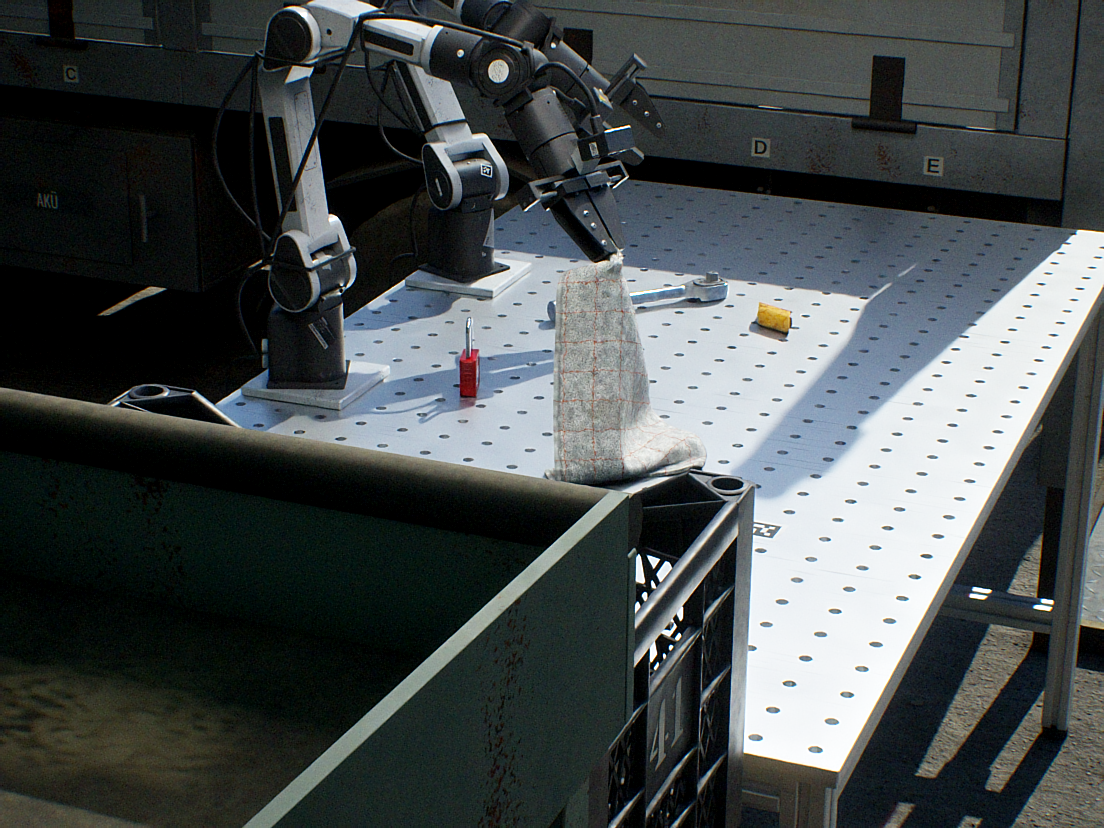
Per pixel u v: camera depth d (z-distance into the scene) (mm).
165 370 4939
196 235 4078
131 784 1236
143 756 1258
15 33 3998
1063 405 3469
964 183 3410
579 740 1232
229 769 1244
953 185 3418
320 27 2379
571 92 2745
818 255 3065
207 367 4961
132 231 4124
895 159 3439
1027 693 3568
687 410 2509
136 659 1342
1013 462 2492
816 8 3404
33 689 1319
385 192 4235
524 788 1177
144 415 1356
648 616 1425
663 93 3549
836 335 2753
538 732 1180
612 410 2290
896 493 2292
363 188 4079
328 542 1328
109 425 1353
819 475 2337
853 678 1915
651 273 2983
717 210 3270
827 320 2806
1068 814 3229
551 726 1194
